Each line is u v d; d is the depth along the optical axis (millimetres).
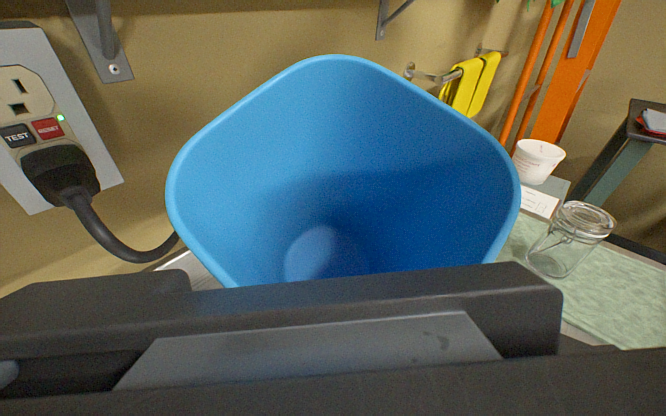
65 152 173
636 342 288
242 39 288
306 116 84
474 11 676
